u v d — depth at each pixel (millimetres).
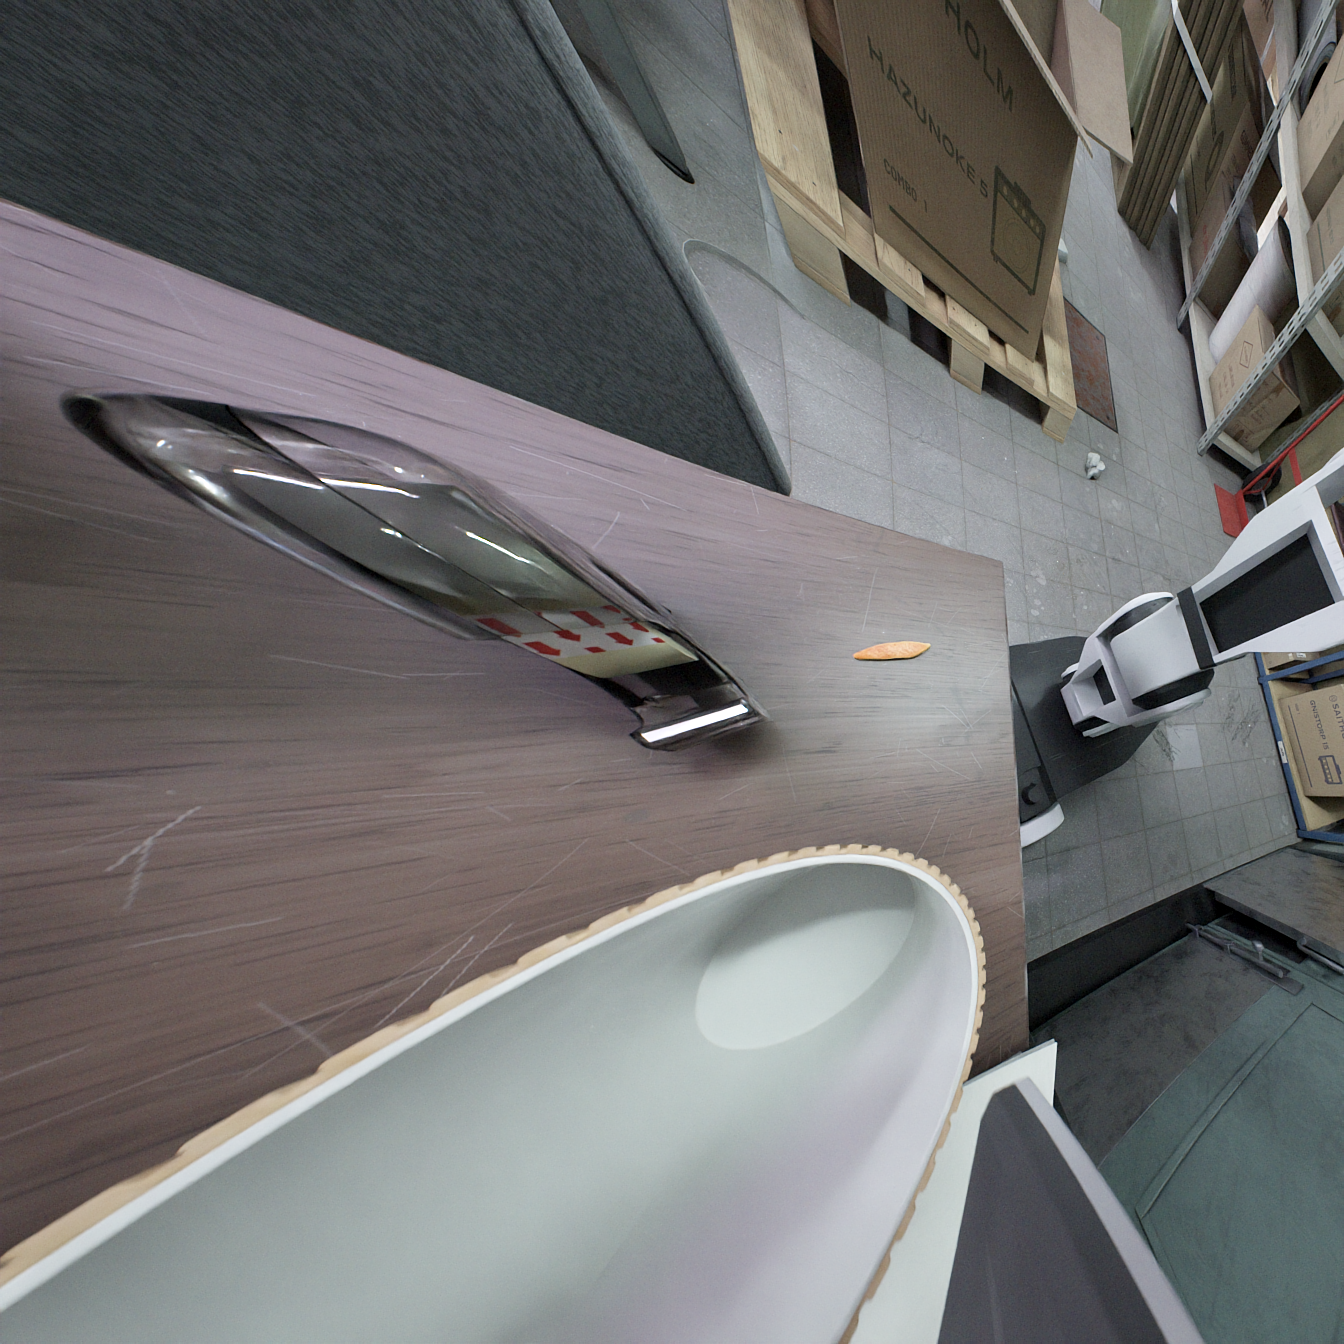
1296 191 1743
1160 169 2080
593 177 265
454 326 313
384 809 136
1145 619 449
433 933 134
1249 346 1927
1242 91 2133
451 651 147
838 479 914
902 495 995
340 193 275
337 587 144
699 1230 110
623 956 98
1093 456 1431
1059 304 1413
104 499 138
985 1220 55
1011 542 1166
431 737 141
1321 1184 518
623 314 302
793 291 995
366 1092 74
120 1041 122
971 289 1092
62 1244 64
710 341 318
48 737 127
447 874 136
